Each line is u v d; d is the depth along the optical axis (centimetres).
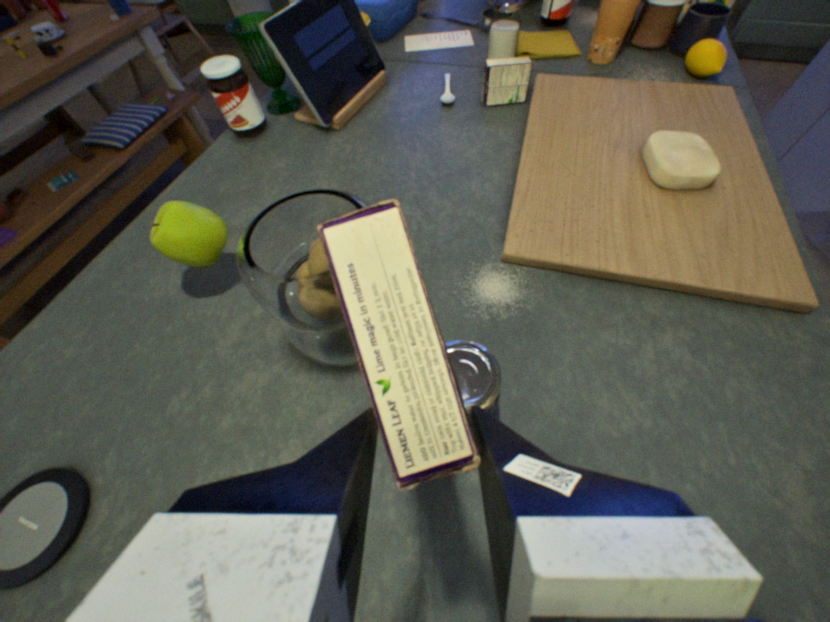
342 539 7.1
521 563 6.3
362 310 10.2
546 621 5.8
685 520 6.4
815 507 29.6
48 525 31.9
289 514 7.0
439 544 30.0
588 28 83.5
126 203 171.1
